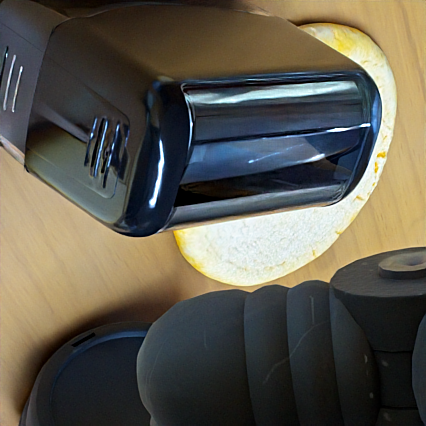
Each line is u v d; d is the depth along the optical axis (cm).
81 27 26.5
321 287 7.7
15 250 32.7
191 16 29.2
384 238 44.9
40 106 27.0
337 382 7.4
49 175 27.2
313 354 7.4
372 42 37.7
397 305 7.2
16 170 31.4
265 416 7.5
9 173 31.3
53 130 26.8
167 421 7.7
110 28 26.8
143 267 36.6
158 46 26.6
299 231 39.5
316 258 42.6
